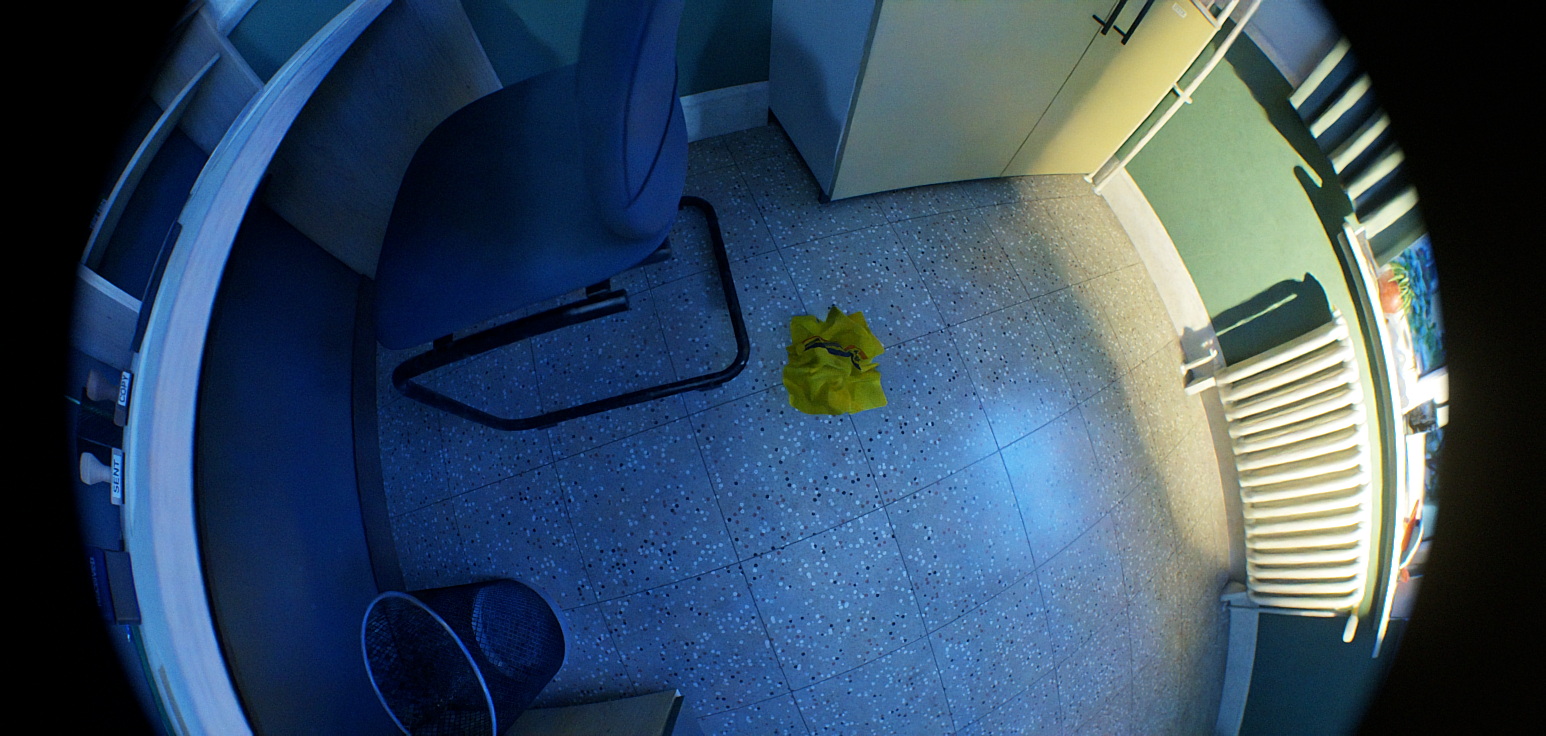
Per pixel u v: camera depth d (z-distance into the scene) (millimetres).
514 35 468
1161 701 562
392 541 674
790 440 765
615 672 645
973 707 625
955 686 641
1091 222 947
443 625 356
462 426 755
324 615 384
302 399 498
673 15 165
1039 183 969
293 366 480
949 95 555
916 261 868
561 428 761
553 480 736
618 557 705
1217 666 555
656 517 725
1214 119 401
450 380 780
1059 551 711
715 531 722
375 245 711
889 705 635
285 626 273
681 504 732
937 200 920
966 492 744
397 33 298
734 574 703
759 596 694
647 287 837
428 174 371
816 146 760
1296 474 358
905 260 868
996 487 747
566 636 639
